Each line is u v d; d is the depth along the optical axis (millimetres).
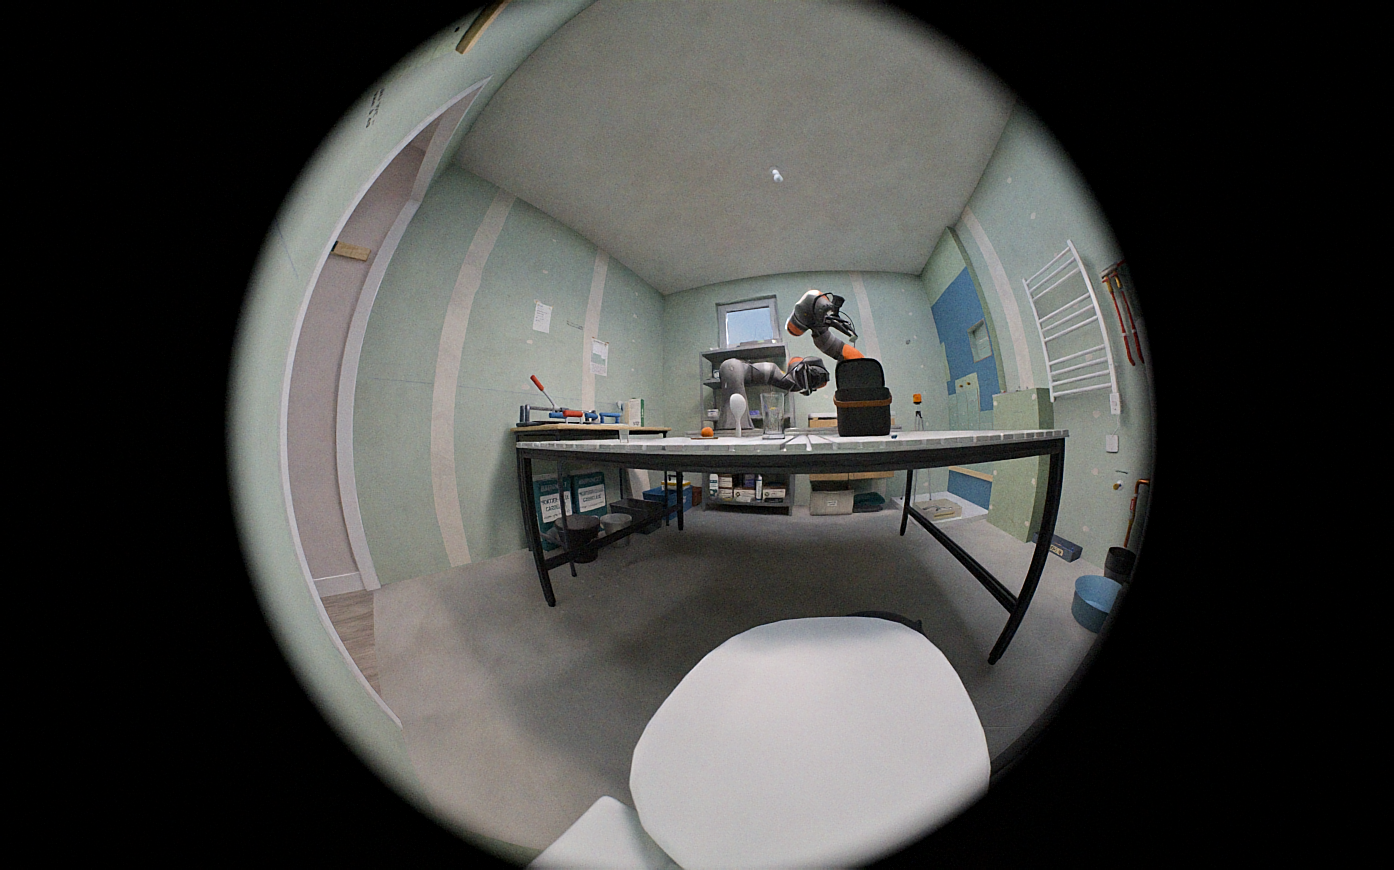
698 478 2874
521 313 1334
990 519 790
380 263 325
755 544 1580
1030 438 167
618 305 2289
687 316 2954
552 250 1464
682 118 652
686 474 2935
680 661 585
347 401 321
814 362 1130
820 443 409
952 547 568
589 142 740
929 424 1796
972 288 873
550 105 372
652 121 661
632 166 1030
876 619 238
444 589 607
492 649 428
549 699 324
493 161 586
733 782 52
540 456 751
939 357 1703
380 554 405
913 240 1249
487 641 454
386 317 473
